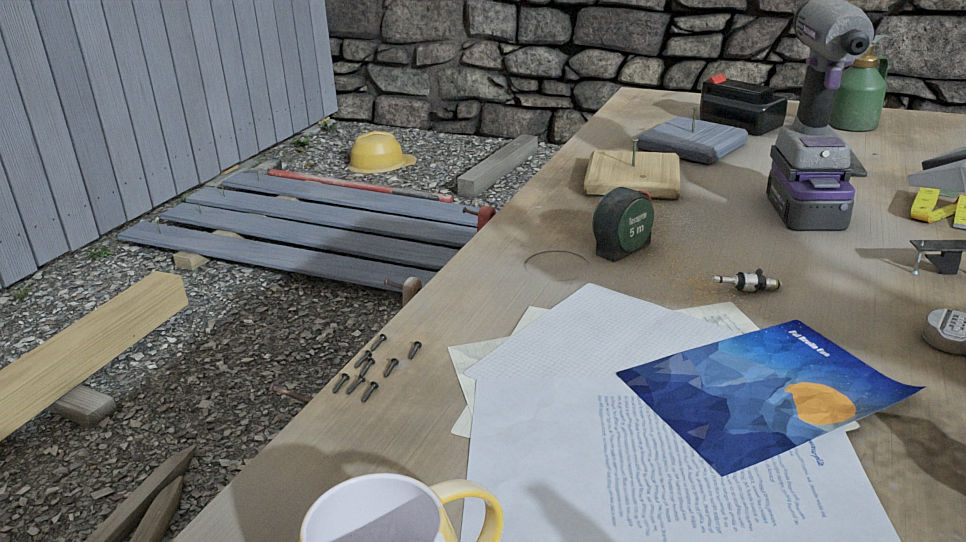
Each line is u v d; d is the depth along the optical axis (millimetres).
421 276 2427
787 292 832
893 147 1199
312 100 3799
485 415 666
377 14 3753
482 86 3668
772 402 665
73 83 2589
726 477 590
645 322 782
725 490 578
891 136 1242
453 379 716
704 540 540
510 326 791
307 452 636
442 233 2690
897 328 765
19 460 1847
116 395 2041
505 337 771
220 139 3262
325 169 3456
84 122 2652
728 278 823
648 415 656
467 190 3111
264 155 3629
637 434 636
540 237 967
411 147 3671
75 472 1803
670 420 648
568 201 1060
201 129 3153
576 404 672
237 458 1828
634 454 615
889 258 890
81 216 2701
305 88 3733
